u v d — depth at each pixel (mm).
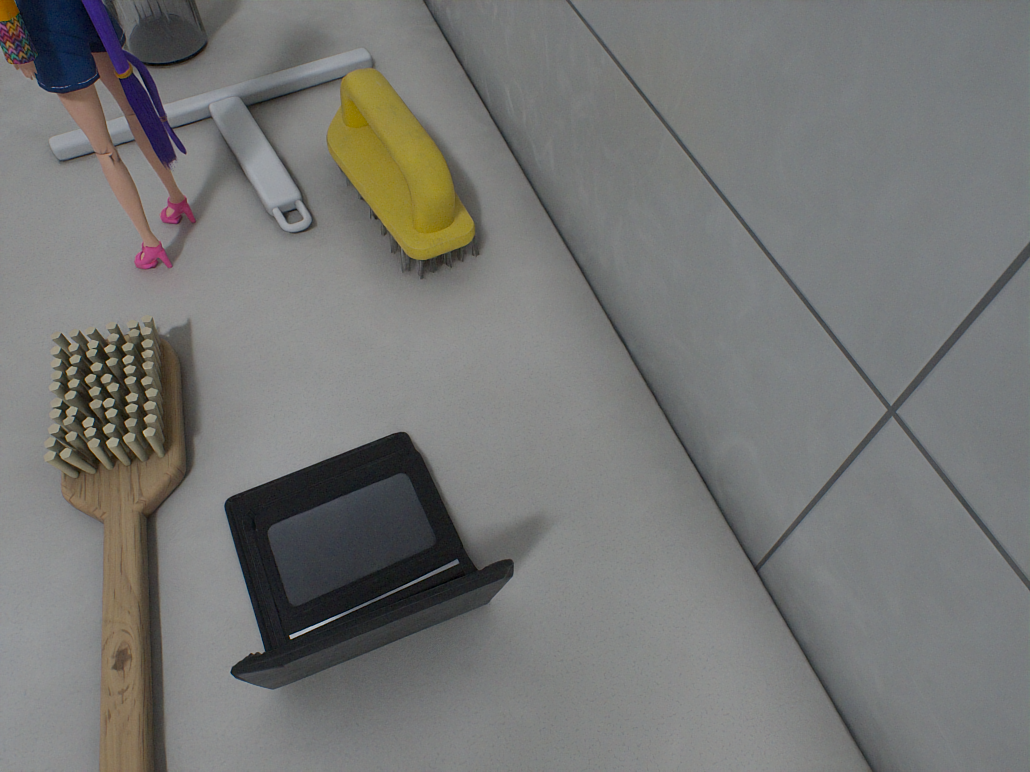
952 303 210
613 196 407
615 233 419
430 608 269
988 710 244
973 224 196
